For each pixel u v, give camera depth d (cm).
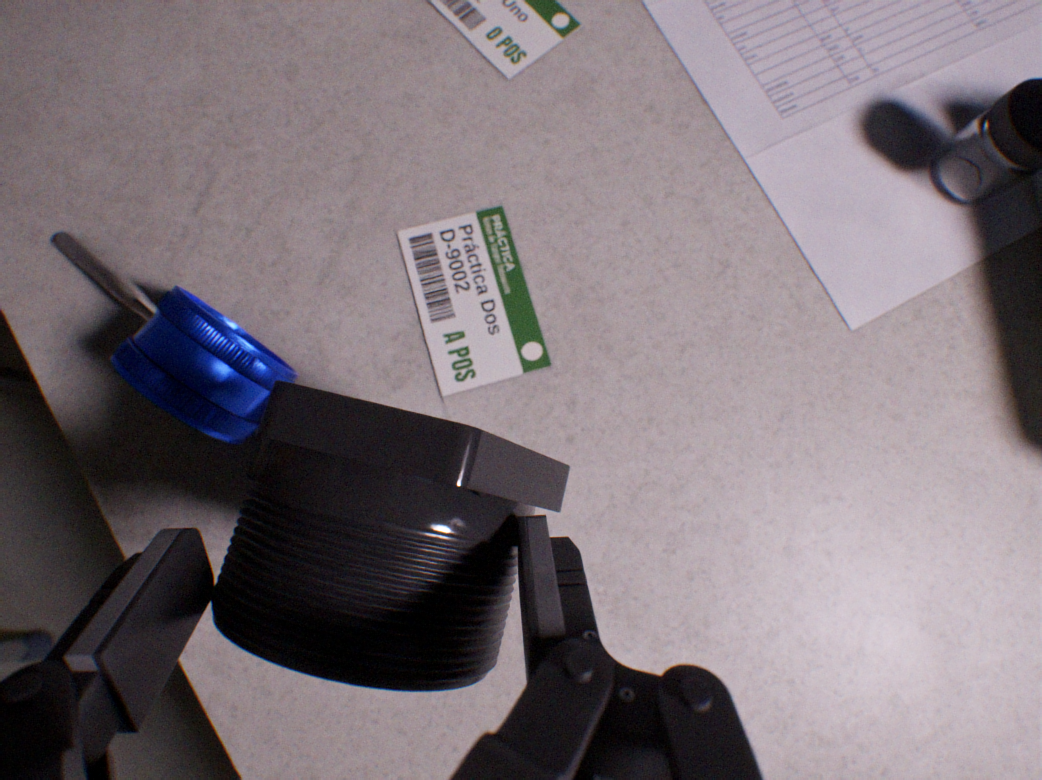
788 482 26.1
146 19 29.0
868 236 28.7
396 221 27.6
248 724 23.0
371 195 27.7
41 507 94.2
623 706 9.2
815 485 26.2
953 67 31.0
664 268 27.8
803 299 27.9
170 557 11.9
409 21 29.8
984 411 27.3
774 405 26.8
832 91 30.2
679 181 28.8
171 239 26.8
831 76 30.4
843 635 24.9
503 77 29.4
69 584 92.1
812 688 24.4
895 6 31.6
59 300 26.0
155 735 88.6
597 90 29.5
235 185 27.5
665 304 27.5
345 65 29.1
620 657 24.3
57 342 25.6
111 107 28.0
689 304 27.5
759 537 25.6
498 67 29.3
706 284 27.8
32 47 28.4
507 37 29.7
